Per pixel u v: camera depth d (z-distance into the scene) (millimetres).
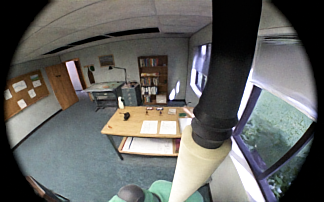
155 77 3328
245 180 600
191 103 2822
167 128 1366
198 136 80
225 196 779
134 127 1399
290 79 344
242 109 885
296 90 310
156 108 1854
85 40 1878
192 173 95
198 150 80
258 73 594
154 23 1396
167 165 1693
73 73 5074
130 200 295
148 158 1835
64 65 3342
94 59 3238
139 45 2963
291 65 320
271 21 343
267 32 408
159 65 3178
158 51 3039
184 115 1593
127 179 1445
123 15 951
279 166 409
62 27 817
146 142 1825
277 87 437
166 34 2316
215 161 74
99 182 1340
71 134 2334
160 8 842
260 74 572
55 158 1594
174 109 1773
